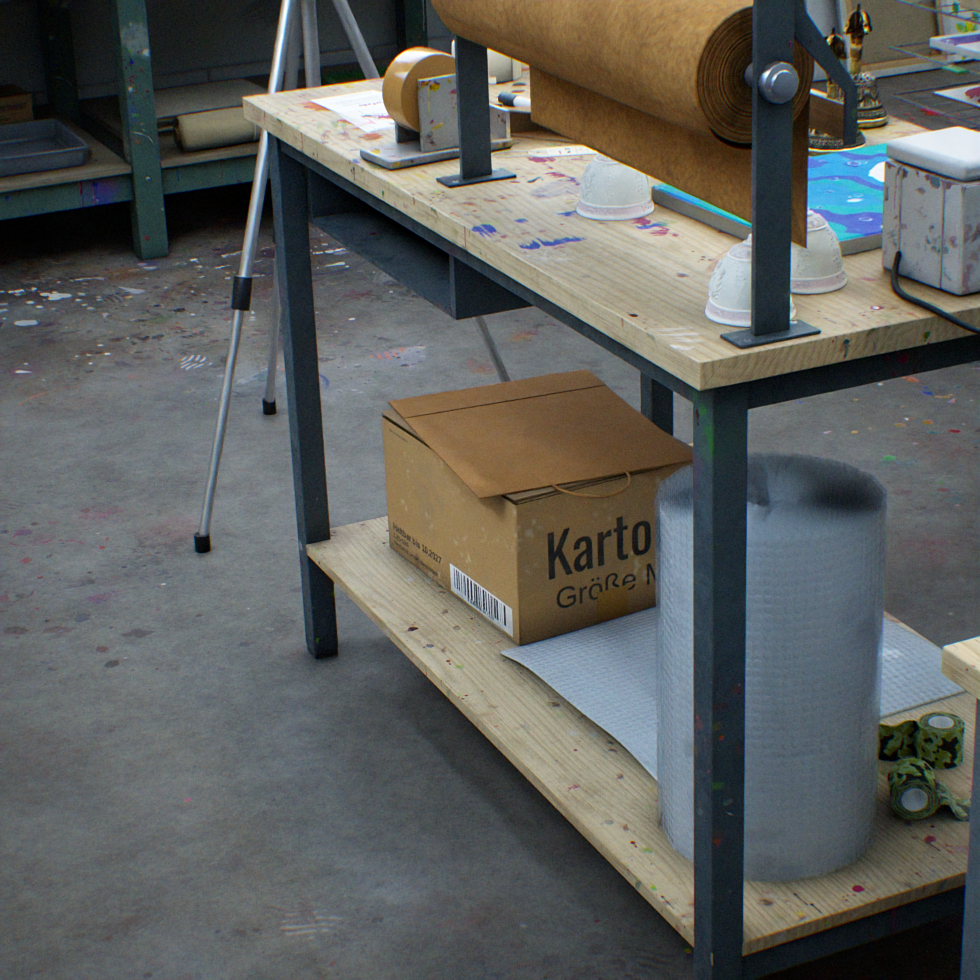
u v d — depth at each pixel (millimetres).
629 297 2309
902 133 2888
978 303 2252
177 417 4520
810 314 2239
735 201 2315
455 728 3299
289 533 3970
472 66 2696
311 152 2992
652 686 2937
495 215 2605
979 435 4274
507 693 2974
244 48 6339
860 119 2906
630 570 3146
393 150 2844
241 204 5964
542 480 3060
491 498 3071
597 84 2303
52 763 3246
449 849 2995
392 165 2801
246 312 5122
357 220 3221
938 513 3946
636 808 2694
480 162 2745
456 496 3168
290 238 3255
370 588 3287
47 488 4202
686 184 2402
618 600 3153
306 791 3148
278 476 4215
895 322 2207
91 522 4048
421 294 2913
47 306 5219
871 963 2721
